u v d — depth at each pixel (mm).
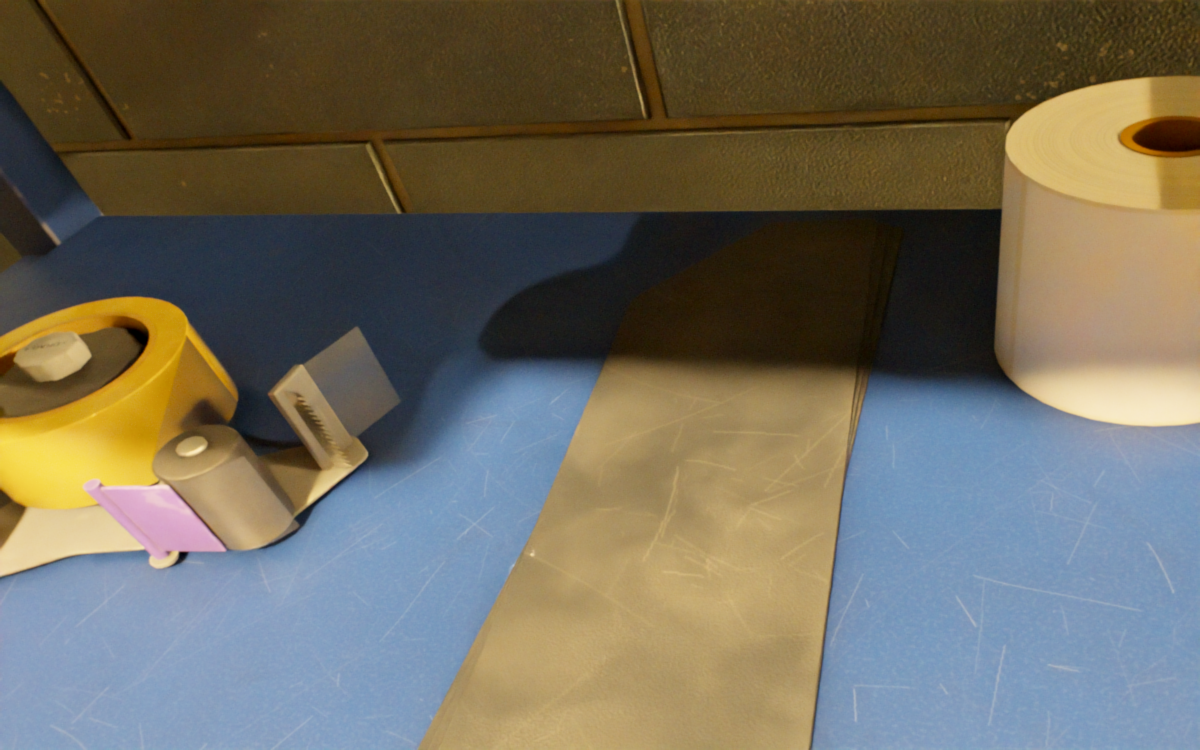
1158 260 305
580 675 308
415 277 538
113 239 647
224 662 349
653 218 542
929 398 390
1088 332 338
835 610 320
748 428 383
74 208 667
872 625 313
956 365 403
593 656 313
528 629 326
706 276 472
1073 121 342
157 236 639
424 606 352
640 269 503
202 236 627
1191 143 333
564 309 487
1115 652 291
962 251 465
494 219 574
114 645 364
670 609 322
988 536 332
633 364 428
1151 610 300
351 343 497
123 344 438
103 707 342
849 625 315
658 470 374
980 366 400
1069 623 301
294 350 502
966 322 423
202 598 375
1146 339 329
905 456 368
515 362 459
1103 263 315
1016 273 352
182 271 593
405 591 360
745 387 403
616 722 293
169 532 374
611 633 318
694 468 371
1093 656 291
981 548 329
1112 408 357
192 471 351
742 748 279
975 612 310
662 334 442
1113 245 308
